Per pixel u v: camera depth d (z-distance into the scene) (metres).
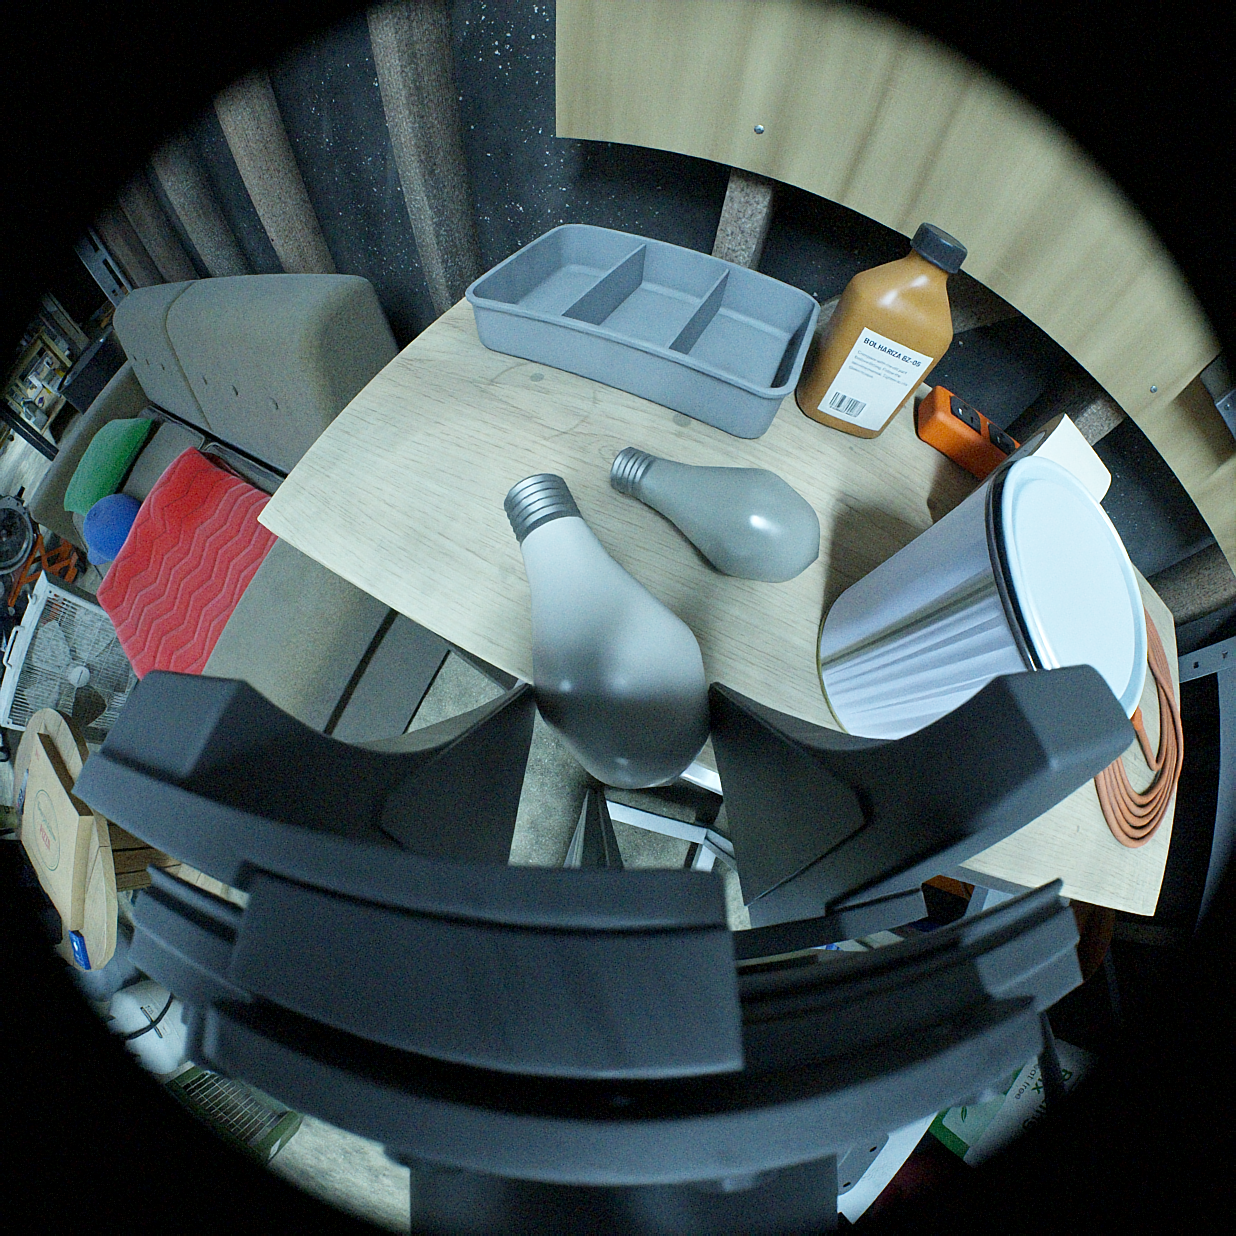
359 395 0.264
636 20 0.115
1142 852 0.175
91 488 0.582
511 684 0.912
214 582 0.604
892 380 0.217
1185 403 0.128
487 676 0.765
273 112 0.222
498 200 0.396
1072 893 0.171
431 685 1.037
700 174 0.299
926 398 0.280
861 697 0.182
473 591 0.221
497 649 0.212
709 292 0.255
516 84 0.232
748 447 0.264
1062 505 0.107
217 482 0.664
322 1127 0.507
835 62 0.107
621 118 0.207
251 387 0.530
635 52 0.144
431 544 0.228
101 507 0.563
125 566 0.564
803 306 0.271
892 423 0.288
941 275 0.148
